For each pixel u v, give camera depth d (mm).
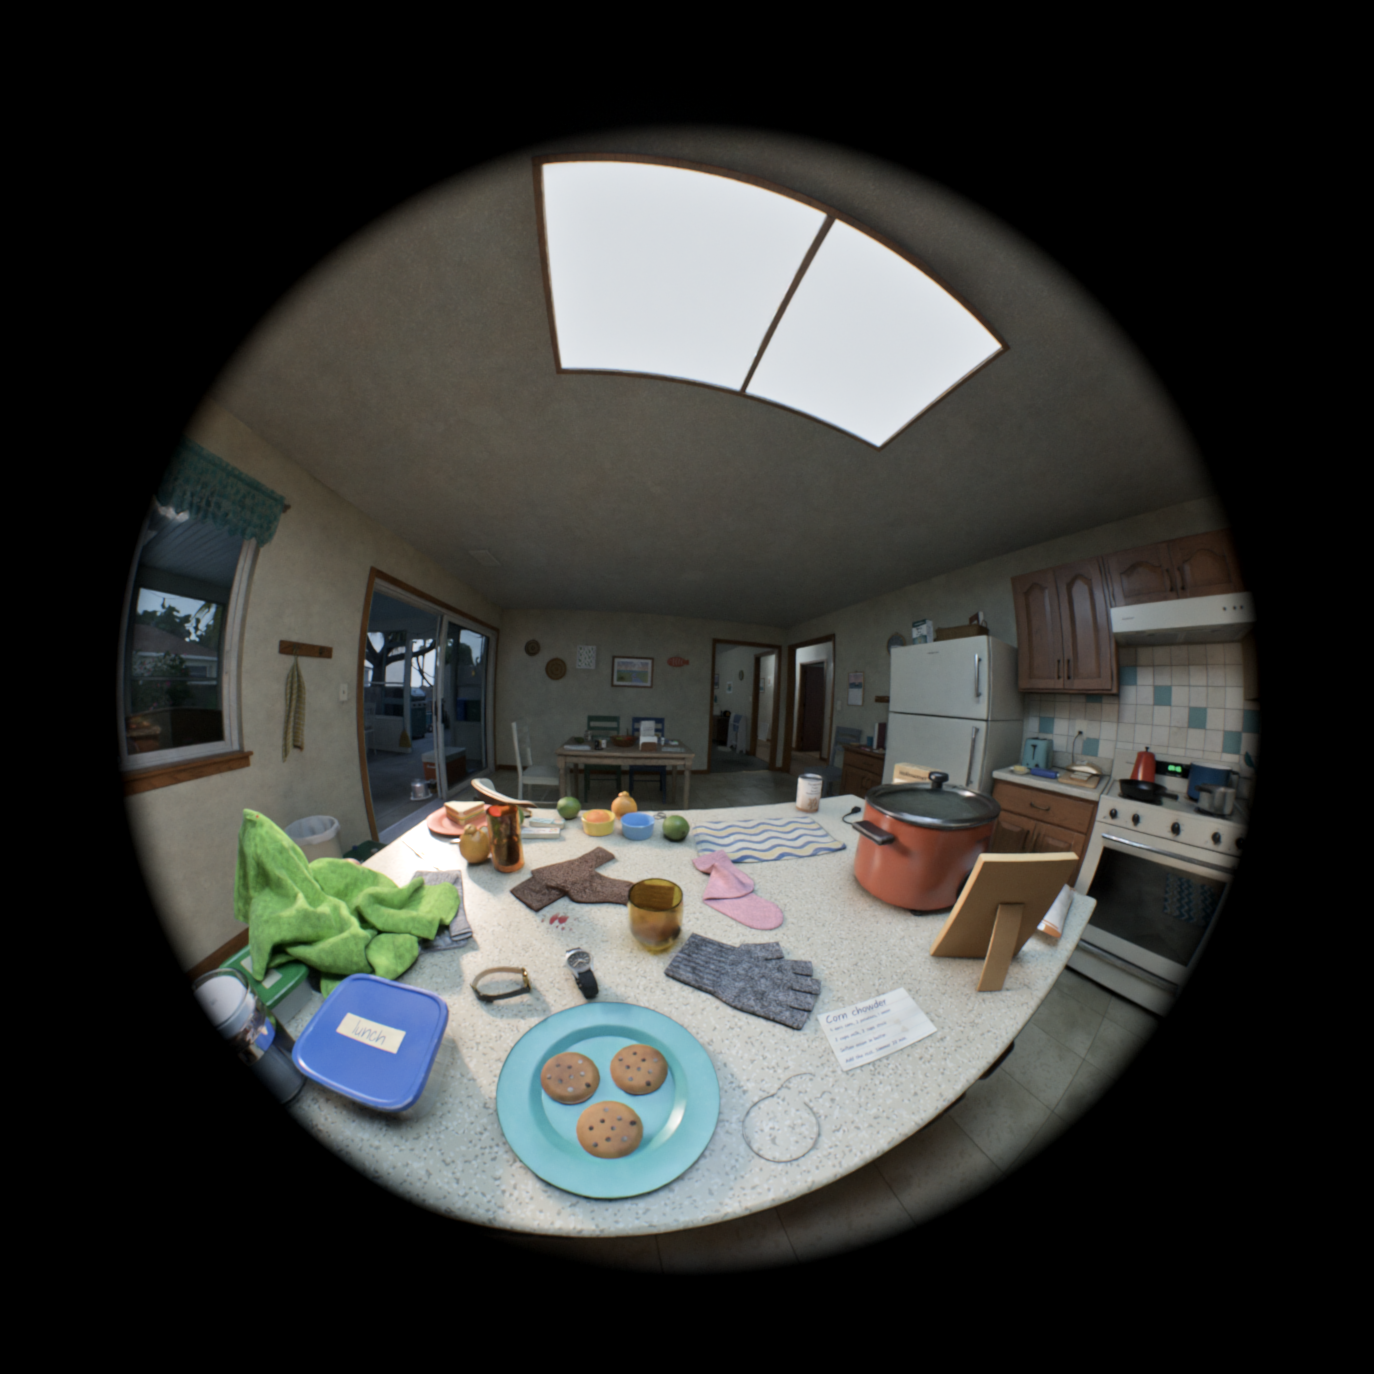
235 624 424
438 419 700
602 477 1324
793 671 4718
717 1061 167
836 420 761
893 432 734
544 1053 149
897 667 1816
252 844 105
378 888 235
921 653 1605
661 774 3643
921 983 215
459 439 853
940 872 331
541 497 1446
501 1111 78
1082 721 886
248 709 515
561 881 440
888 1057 135
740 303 382
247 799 460
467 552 2010
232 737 432
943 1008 167
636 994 251
